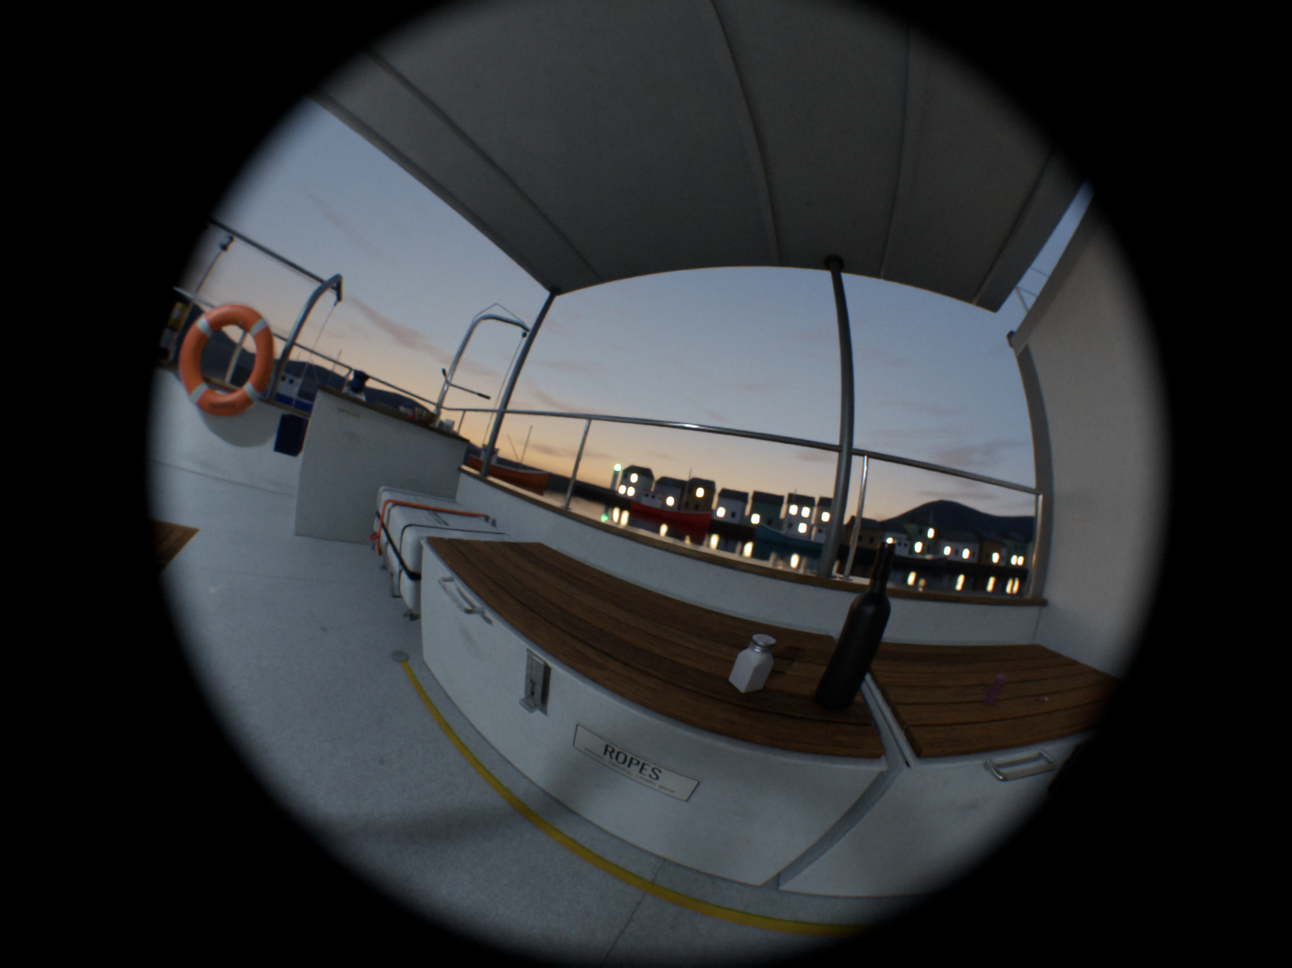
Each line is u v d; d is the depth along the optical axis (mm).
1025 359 455
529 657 349
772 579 801
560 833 181
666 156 671
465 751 301
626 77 298
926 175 304
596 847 166
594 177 809
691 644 494
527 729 337
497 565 635
